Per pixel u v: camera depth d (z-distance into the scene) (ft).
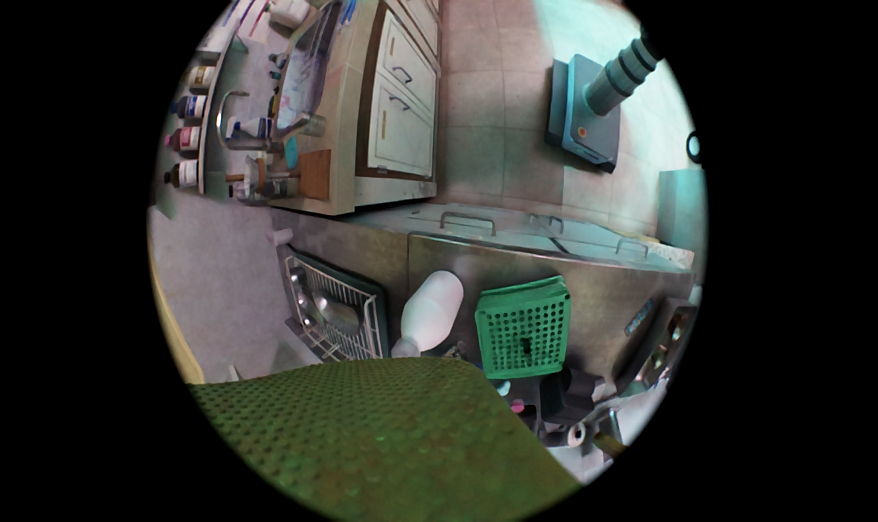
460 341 1.017
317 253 1.536
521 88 2.737
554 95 2.184
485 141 3.284
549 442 0.728
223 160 1.137
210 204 1.042
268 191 1.859
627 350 0.526
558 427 0.798
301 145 1.321
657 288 0.413
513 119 2.963
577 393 0.549
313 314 1.498
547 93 2.530
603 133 1.696
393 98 1.853
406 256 1.100
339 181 1.243
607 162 1.991
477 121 3.262
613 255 0.763
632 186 1.996
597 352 0.655
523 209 3.217
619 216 2.274
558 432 0.790
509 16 2.288
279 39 1.215
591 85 1.423
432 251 1.021
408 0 1.538
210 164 0.952
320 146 1.197
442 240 0.988
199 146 0.645
